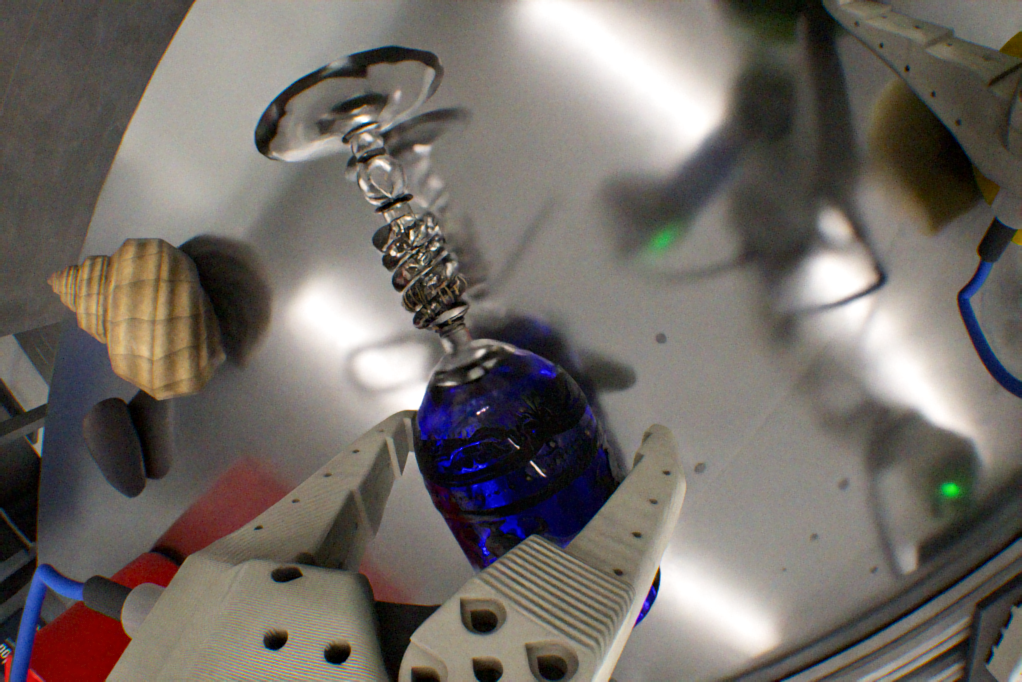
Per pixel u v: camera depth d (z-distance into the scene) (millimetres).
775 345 122
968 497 127
